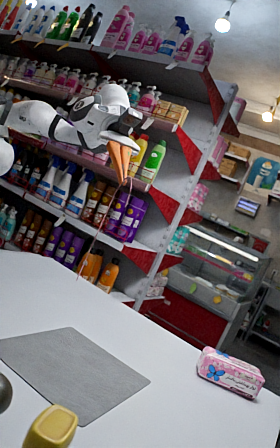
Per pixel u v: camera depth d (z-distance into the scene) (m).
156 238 2.040
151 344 1.103
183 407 0.787
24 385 0.612
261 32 3.515
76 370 0.743
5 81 2.218
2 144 0.902
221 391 0.966
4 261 1.247
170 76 1.854
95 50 1.938
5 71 2.407
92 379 0.736
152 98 1.767
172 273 3.787
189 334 3.610
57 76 2.167
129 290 2.065
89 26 2.126
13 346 0.720
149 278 2.025
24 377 0.631
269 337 5.073
